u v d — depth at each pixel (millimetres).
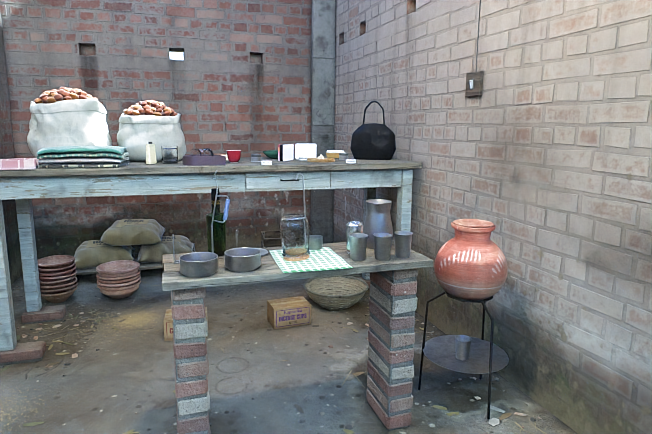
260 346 2728
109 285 3355
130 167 2509
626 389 1755
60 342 2753
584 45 1861
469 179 2608
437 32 2851
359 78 4010
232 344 2749
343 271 1725
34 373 2412
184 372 1673
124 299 3432
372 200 2042
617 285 1771
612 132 1762
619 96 1729
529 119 2162
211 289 3656
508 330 2360
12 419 2037
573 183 1943
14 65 3828
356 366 2512
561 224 2010
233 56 4324
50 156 2402
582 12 1867
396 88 3377
